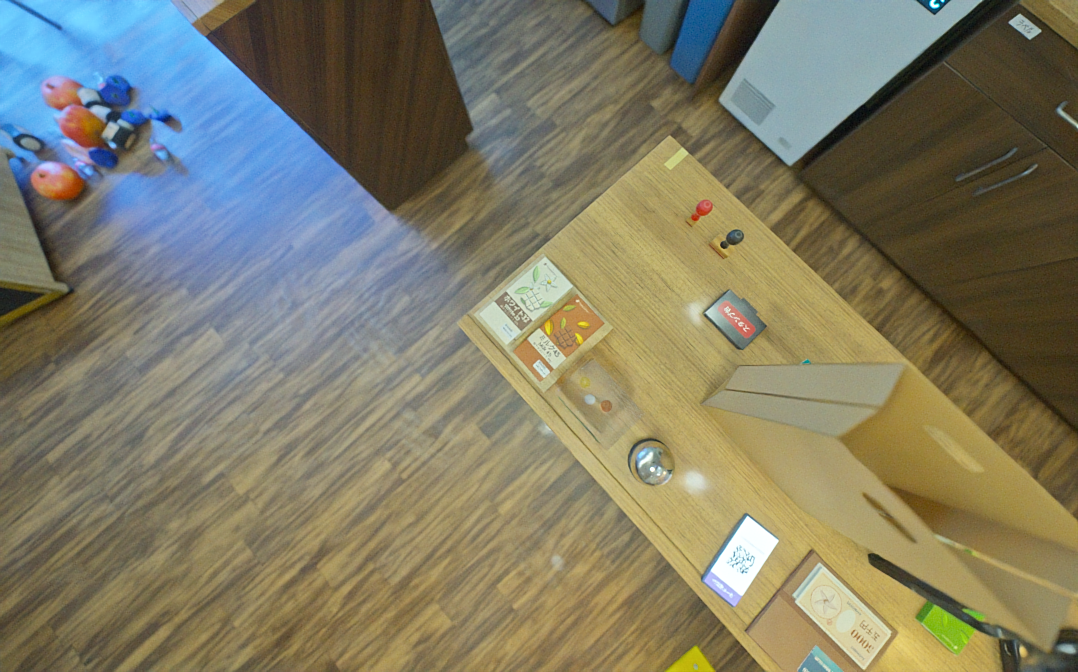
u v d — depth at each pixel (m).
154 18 1.771
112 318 1.557
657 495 0.596
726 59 1.580
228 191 1.639
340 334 1.543
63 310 1.563
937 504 0.443
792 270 0.650
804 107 1.388
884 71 1.128
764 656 0.561
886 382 0.334
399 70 1.124
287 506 1.444
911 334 1.534
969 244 1.241
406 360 1.526
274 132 1.680
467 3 1.777
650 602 1.389
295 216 1.621
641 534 1.424
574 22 1.759
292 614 1.388
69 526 1.436
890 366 0.341
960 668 0.558
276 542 1.425
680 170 0.678
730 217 0.665
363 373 1.519
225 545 1.424
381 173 1.398
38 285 1.458
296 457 1.471
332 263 1.588
